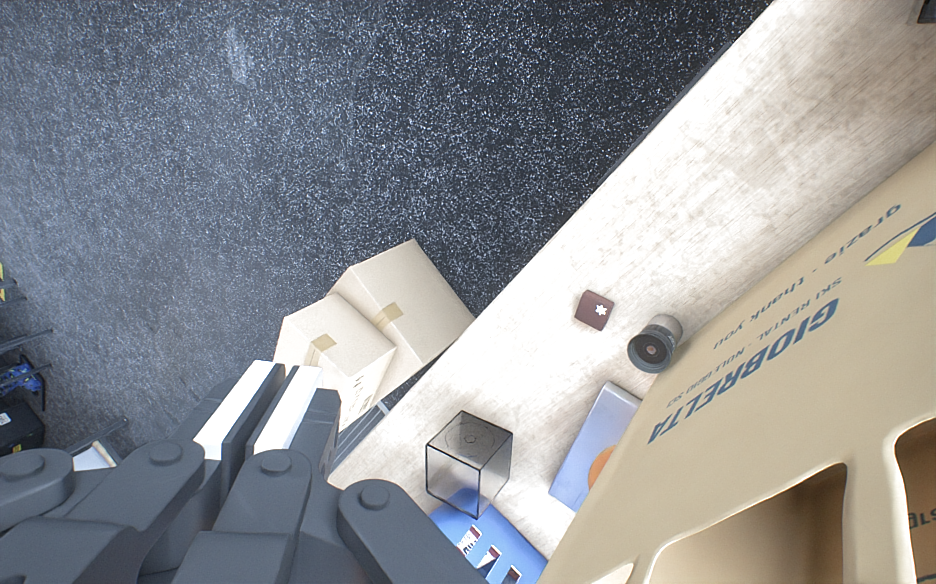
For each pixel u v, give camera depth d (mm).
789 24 368
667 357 456
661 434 323
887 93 354
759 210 419
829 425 178
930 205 264
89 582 67
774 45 376
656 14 1173
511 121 1451
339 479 918
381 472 840
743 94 397
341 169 1858
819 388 204
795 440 188
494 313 601
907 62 344
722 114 409
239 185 2205
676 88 1206
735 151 413
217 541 72
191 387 3179
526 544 702
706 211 441
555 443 623
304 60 1767
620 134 1309
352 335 1532
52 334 4179
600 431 563
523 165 1480
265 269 2324
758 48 382
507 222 1576
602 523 282
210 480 98
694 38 1152
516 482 683
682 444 279
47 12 2495
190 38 2032
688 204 446
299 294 2257
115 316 3399
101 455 3895
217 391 124
